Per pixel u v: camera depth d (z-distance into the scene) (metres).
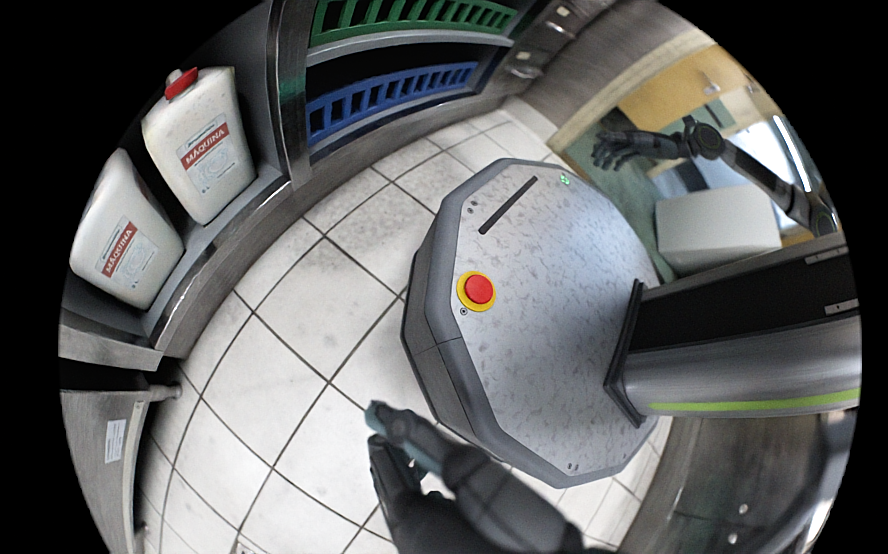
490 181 0.303
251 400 0.373
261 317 0.395
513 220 0.307
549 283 0.316
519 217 0.312
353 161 0.428
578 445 0.310
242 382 0.368
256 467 0.357
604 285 0.365
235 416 0.354
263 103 0.127
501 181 0.310
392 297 0.498
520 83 0.493
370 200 0.497
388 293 0.496
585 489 0.645
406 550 0.089
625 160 0.383
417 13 0.106
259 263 0.396
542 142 0.762
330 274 0.455
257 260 0.394
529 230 0.315
